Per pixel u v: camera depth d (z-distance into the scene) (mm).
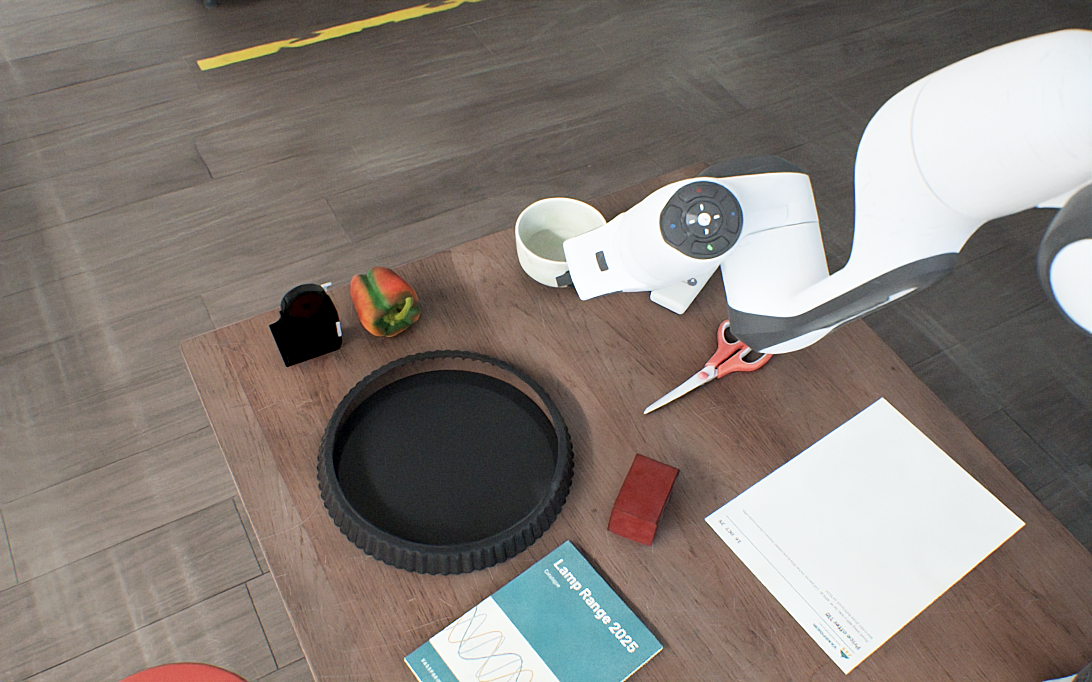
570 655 934
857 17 3059
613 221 940
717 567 1009
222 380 1133
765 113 2716
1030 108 556
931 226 667
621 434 1110
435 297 1231
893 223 681
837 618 978
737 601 986
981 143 586
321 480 1037
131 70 2704
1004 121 570
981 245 2413
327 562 992
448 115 2642
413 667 919
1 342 2074
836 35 2987
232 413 1104
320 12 2932
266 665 1657
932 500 1073
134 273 2218
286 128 2574
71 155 2465
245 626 1699
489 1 3015
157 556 1776
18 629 1677
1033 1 3173
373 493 1045
